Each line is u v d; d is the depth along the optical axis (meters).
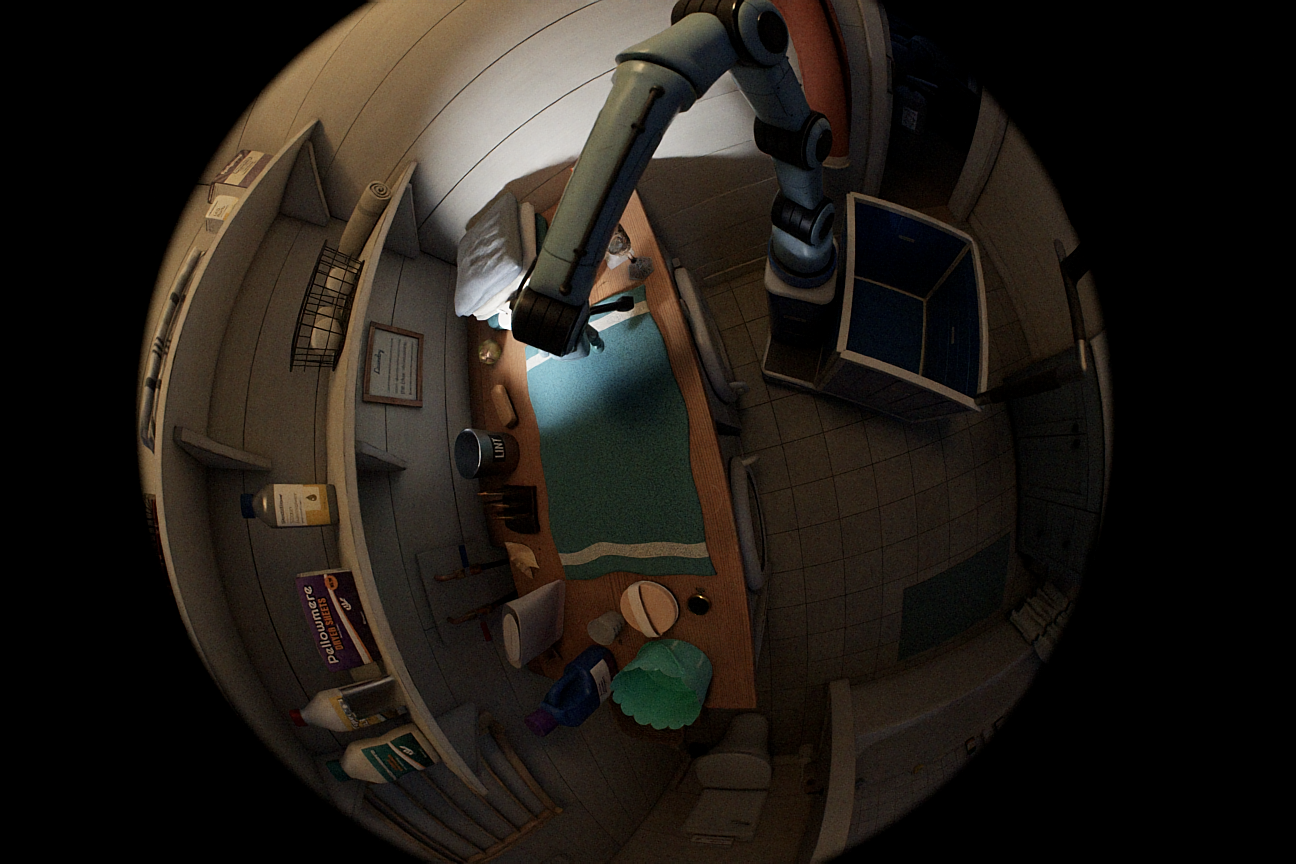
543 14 0.168
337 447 0.335
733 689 0.434
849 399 0.943
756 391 1.312
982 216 0.481
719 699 0.442
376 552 0.489
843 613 0.984
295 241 0.351
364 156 0.346
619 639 0.570
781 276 0.685
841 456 1.101
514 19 0.162
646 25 0.231
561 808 0.369
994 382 0.662
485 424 0.824
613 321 0.630
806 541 1.138
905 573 0.858
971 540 0.671
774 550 1.205
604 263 0.661
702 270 1.306
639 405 0.586
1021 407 0.471
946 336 0.587
